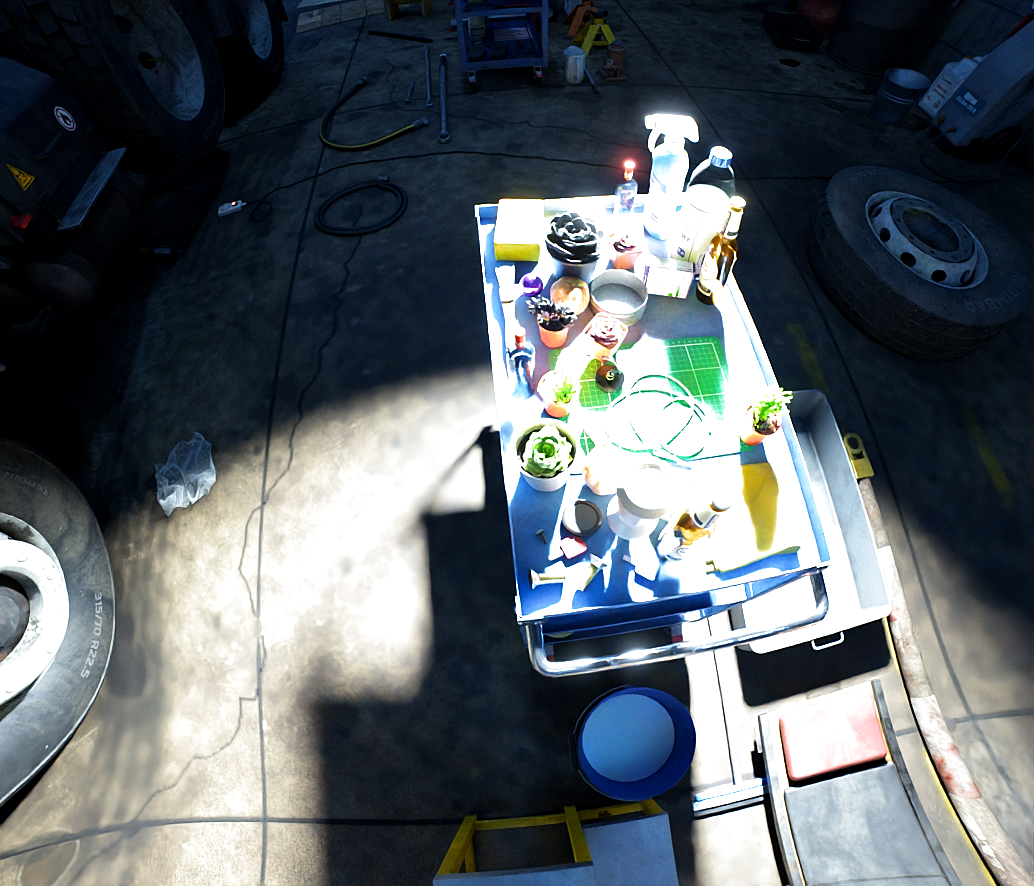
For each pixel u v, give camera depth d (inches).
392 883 43.27
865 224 69.44
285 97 115.50
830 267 73.52
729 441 31.13
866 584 53.92
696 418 31.93
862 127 104.16
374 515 63.32
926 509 60.08
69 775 48.06
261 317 78.81
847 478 58.18
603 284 36.93
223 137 108.52
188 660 54.50
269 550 61.37
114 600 56.06
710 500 20.43
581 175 91.75
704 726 50.37
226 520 63.25
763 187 90.53
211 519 63.32
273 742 50.32
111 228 63.55
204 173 101.22
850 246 68.04
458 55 119.93
